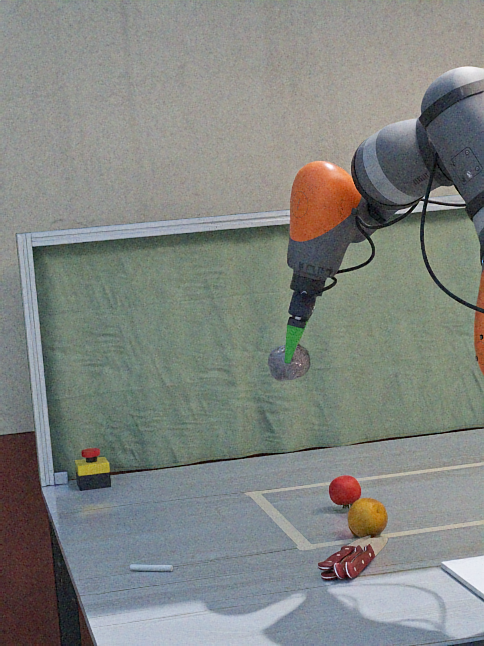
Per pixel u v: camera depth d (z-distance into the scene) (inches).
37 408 119.35
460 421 130.25
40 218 126.47
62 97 125.78
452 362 129.55
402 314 127.68
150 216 128.42
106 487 118.03
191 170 128.73
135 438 123.64
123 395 123.06
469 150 84.87
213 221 121.12
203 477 118.92
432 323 128.44
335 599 84.08
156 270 122.43
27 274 118.31
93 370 122.39
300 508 106.09
